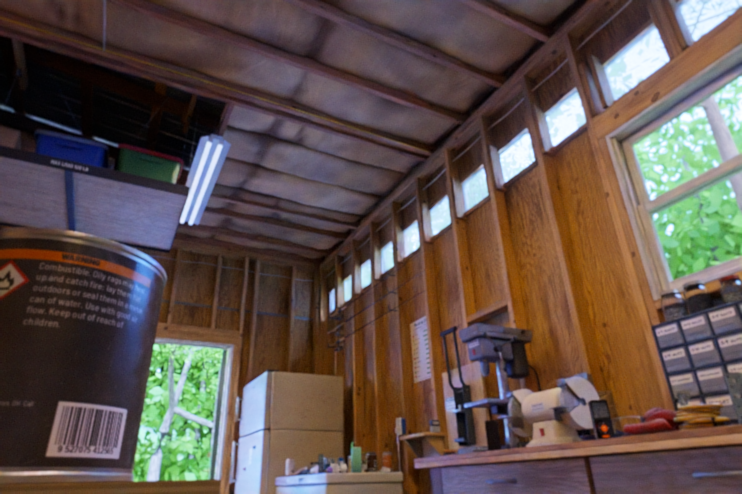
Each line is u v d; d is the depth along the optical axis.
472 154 3.503
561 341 2.508
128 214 3.267
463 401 2.936
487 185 3.147
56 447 0.226
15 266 0.250
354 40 2.902
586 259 2.459
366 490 3.007
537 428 1.775
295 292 5.497
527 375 2.405
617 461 1.435
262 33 2.803
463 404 2.931
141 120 4.833
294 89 3.259
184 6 2.652
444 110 3.458
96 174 2.837
